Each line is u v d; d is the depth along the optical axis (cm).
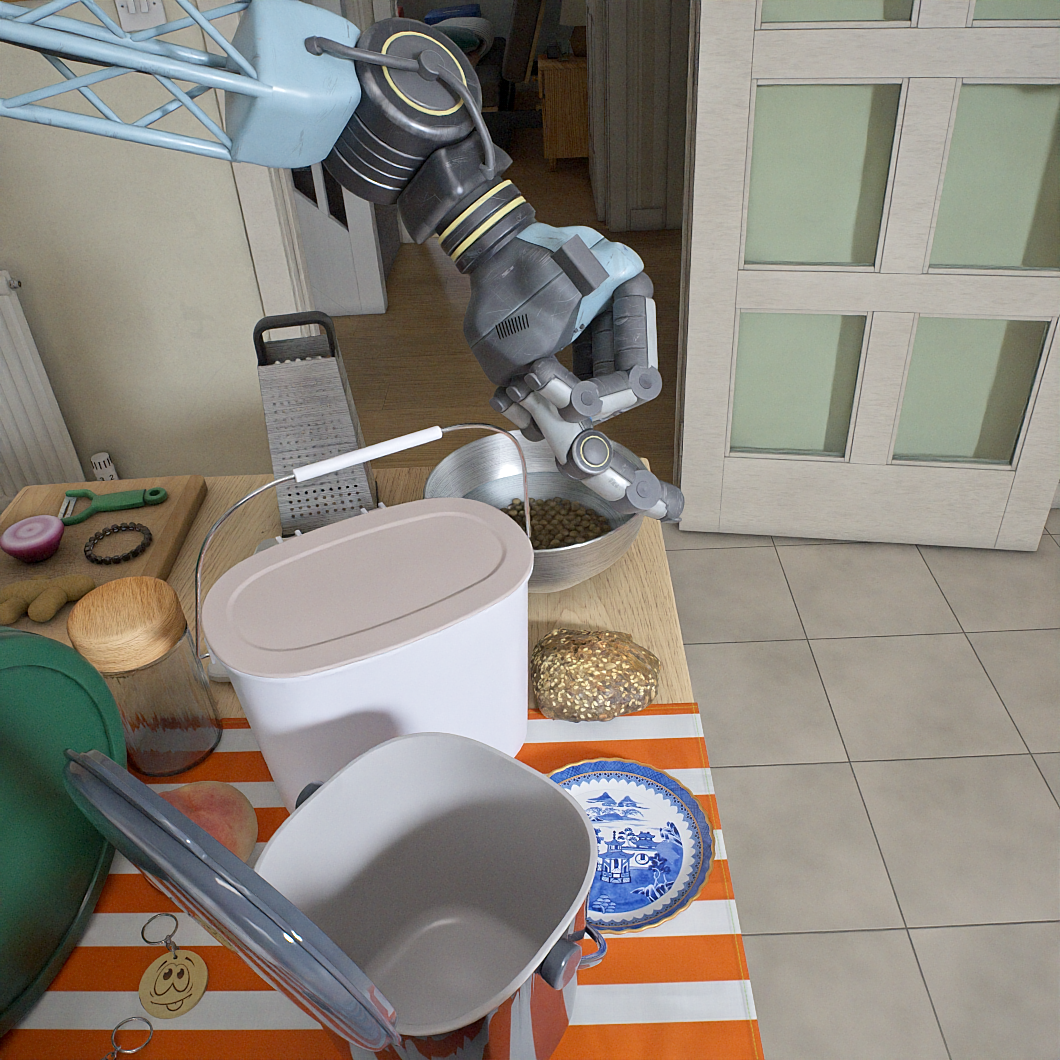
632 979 59.5
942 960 135.4
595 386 55.0
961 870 147.4
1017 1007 128.8
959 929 139.2
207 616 62.2
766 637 194.9
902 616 197.8
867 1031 127.7
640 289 56.8
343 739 62.4
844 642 192.3
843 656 189.0
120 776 32.9
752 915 143.4
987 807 156.9
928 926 139.9
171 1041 57.5
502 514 70.3
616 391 55.5
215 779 74.9
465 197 55.0
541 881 56.7
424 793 57.7
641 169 402.5
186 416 214.5
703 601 205.5
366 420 283.0
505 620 64.5
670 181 404.0
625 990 58.9
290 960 29.6
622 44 372.4
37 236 189.8
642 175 404.0
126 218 187.8
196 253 192.1
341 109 51.0
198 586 55.4
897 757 167.0
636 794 70.6
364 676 59.8
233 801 65.0
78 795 33.4
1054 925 138.5
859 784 162.6
